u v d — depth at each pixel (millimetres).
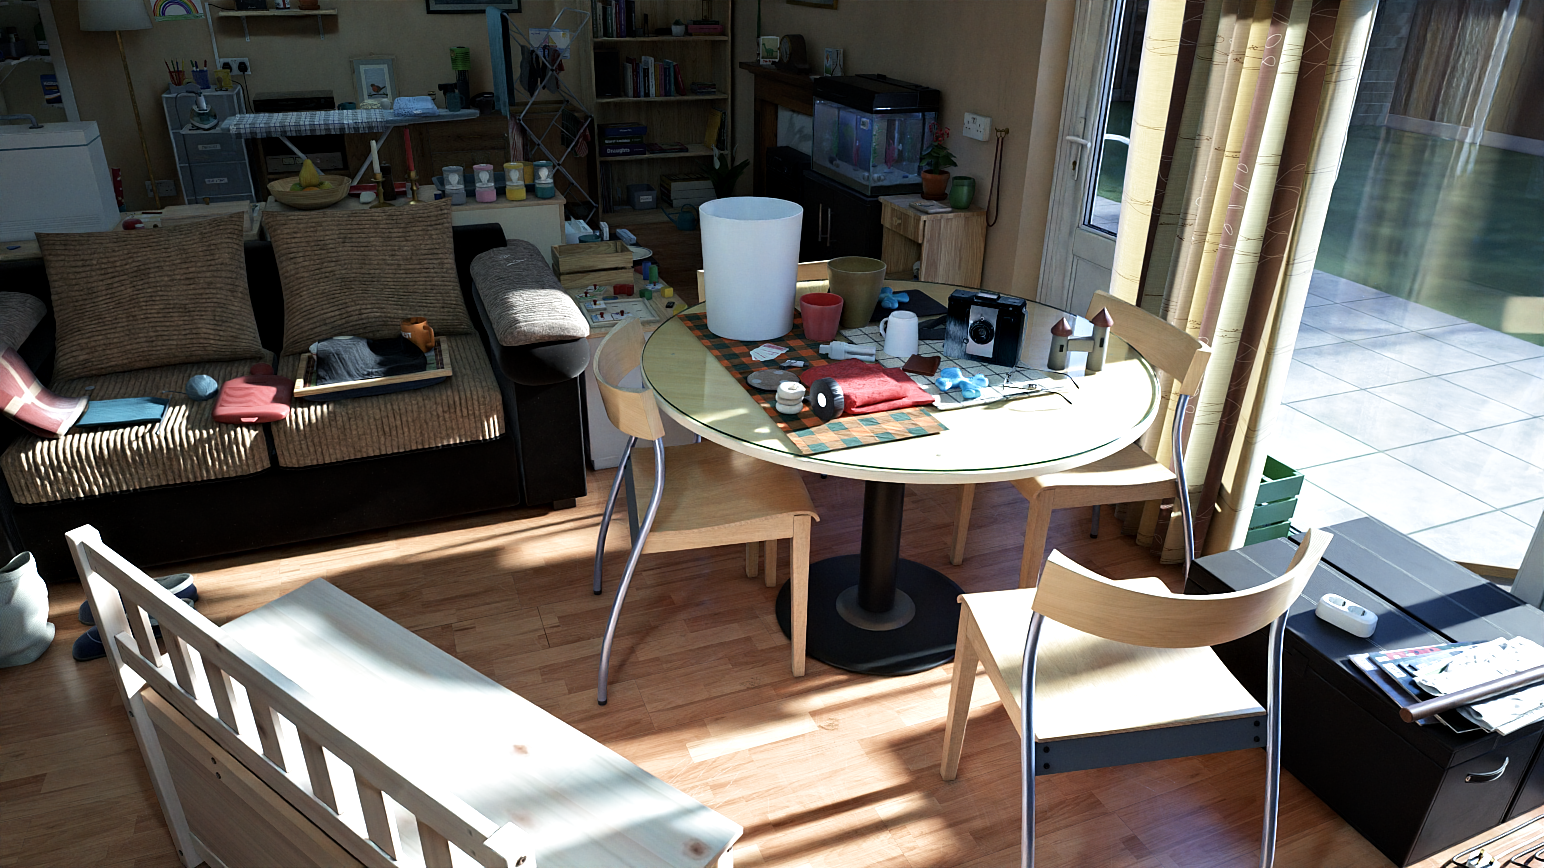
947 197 4078
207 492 2703
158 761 1769
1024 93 3589
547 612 2663
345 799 1479
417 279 3197
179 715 1658
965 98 3947
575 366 2891
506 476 3019
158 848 1927
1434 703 1794
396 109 4601
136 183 5627
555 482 3078
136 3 5048
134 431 2591
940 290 2829
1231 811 2068
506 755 1570
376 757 1154
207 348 2968
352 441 2778
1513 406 4043
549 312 2856
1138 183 2971
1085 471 2461
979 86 3845
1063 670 1779
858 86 4130
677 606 2699
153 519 2678
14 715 2251
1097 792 2114
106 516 2628
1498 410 4002
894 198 4041
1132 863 1945
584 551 2938
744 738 2247
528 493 3060
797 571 2304
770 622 2641
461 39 5955
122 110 5455
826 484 3337
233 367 2998
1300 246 2404
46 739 2186
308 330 3066
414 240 3226
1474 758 1844
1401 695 1914
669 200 6587
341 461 2785
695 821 1457
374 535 2994
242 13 5282
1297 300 2485
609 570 2850
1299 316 2524
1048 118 3592
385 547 2935
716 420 2014
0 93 7128
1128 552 2983
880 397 2038
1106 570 2893
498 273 3208
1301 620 2148
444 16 5868
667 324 2528
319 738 1240
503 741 1598
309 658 1774
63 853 1907
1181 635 1489
